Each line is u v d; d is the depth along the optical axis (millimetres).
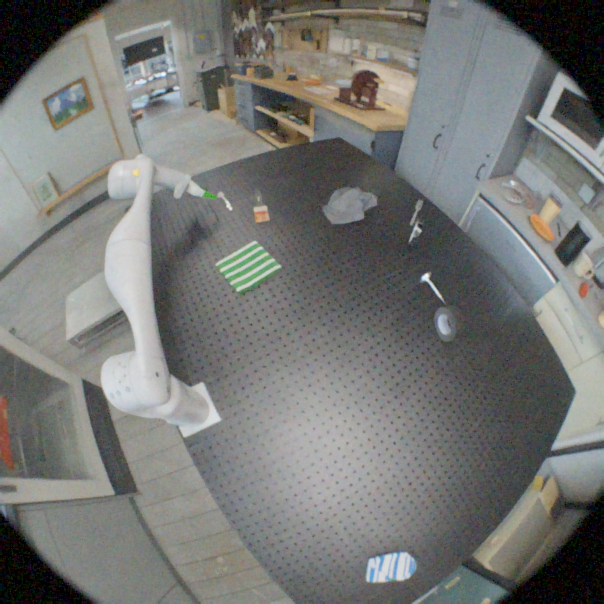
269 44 2109
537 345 692
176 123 3376
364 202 961
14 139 918
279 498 503
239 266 825
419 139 1165
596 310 538
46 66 674
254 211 952
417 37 895
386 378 659
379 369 672
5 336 516
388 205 1017
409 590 324
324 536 448
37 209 1651
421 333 725
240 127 3008
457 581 461
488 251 988
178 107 4044
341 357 690
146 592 415
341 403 628
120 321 1430
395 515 467
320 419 608
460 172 1054
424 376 659
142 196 404
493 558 526
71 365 1311
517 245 814
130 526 687
